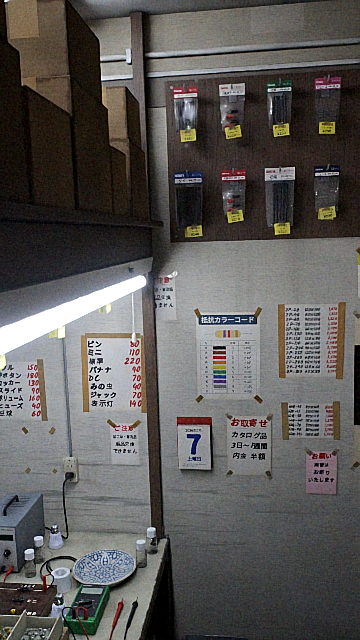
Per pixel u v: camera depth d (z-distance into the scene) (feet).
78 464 6.770
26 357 6.648
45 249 3.051
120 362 6.517
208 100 5.943
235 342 6.317
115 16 5.922
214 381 6.412
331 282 6.099
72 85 3.149
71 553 6.402
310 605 6.679
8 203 2.225
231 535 6.668
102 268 3.969
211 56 5.906
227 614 6.825
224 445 6.515
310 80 5.794
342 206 5.938
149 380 6.365
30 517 6.361
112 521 6.826
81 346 6.544
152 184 6.175
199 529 6.706
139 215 5.043
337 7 5.693
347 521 6.472
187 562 6.787
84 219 3.227
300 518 6.535
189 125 5.824
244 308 6.254
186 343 6.391
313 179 5.934
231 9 5.815
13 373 6.696
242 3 5.692
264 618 6.774
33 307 2.761
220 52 5.846
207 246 6.202
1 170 2.286
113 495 6.774
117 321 6.451
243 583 6.740
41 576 5.933
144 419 6.586
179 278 6.292
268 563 6.664
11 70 2.402
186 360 6.421
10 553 6.019
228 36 5.857
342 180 5.900
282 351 6.271
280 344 6.262
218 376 6.398
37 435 6.778
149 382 6.368
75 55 3.307
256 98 5.883
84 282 3.568
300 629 6.739
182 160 6.066
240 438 6.471
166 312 6.361
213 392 6.433
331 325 6.165
